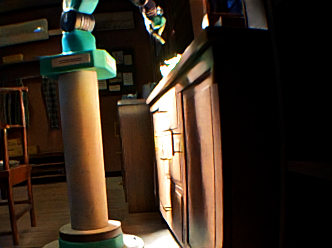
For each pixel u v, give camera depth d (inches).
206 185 36.20
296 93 23.54
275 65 23.62
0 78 196.98
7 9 180.45
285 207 26.11
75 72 55.57
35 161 203.10
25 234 89.42
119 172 210.17
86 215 62.26
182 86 41.31
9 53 193.24
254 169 29.19
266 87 27.09
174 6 115.40
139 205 102.30
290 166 24.54
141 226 87.39
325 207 25.85
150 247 70.24
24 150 91.47
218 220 32.07
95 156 60.16
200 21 80.95
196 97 36.07
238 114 27.97
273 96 27.26
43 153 195.43
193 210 44.04
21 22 187.30
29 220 106.04
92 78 56.98
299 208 26.04
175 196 55.92
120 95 197.95
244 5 28.83
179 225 54.13
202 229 39.74
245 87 27.26
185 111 42.82
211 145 32.57
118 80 194.95
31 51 192.55
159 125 69.82
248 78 27.01
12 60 187.97
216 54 26.70
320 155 24.73
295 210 26.11
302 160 24.97
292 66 22.95
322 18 21.52
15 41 187.18
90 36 55.87
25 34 182.53
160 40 54.00
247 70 26.81
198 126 36.93
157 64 178.85
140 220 93.82
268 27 25.70
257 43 25.92
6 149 74.28
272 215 30.20
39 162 211.30
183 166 47.43
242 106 27.75
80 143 58.89
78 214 62.65
